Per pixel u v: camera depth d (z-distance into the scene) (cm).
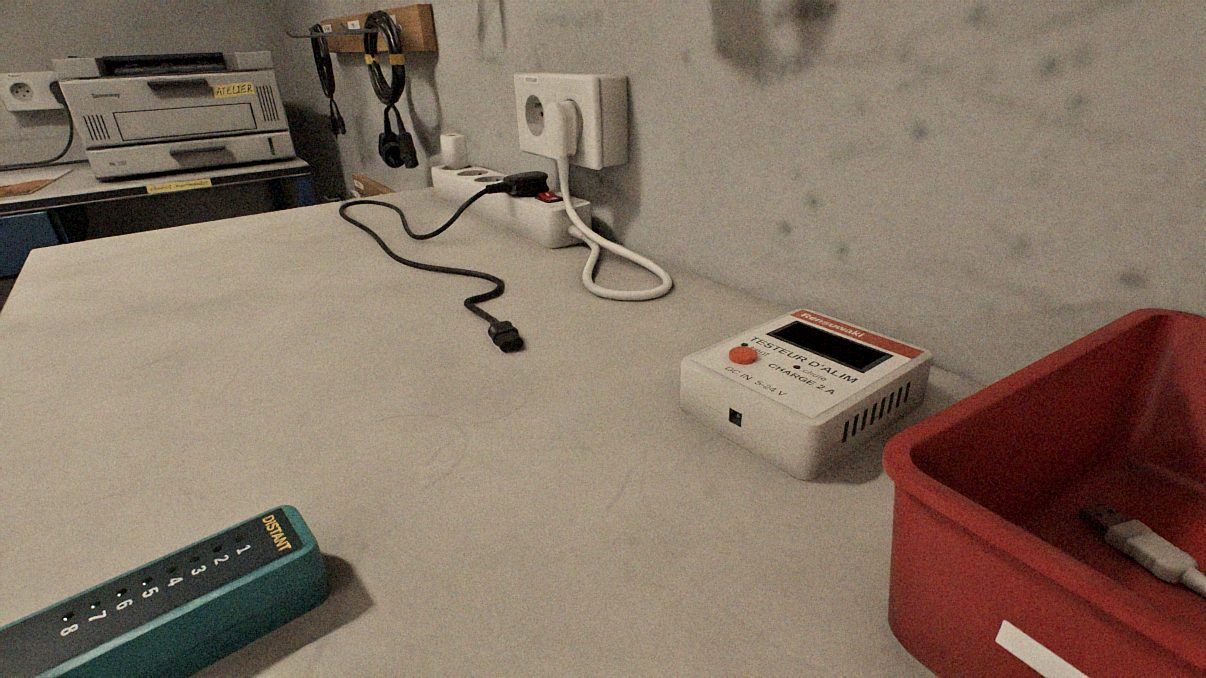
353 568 25.1
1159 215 28.3
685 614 22.6
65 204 116.4
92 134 119.1
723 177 49.9
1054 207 31.6
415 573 24.8
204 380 39.9
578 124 57.2
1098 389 25.8
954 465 20.7
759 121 45.4
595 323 45.9
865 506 27.4
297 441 33.3
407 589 24.0
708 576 24.2
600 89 54.8
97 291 55.5
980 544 16.6
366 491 29.4
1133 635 13.9
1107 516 25.0
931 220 37.0
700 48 48.1
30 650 18.9
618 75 55.6
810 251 44.8
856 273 42.2
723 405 31.7
